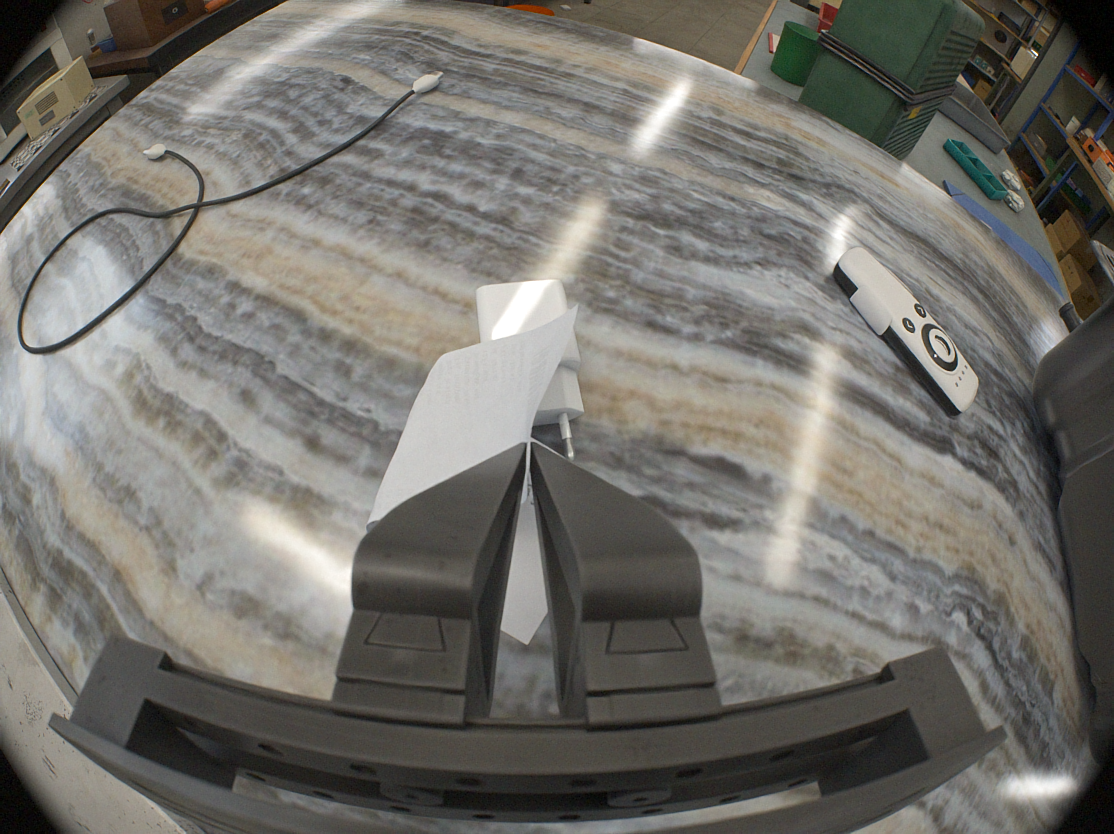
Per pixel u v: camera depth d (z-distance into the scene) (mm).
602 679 62
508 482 106
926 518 197
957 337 253
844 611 176
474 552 73
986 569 187
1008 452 220
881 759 56
